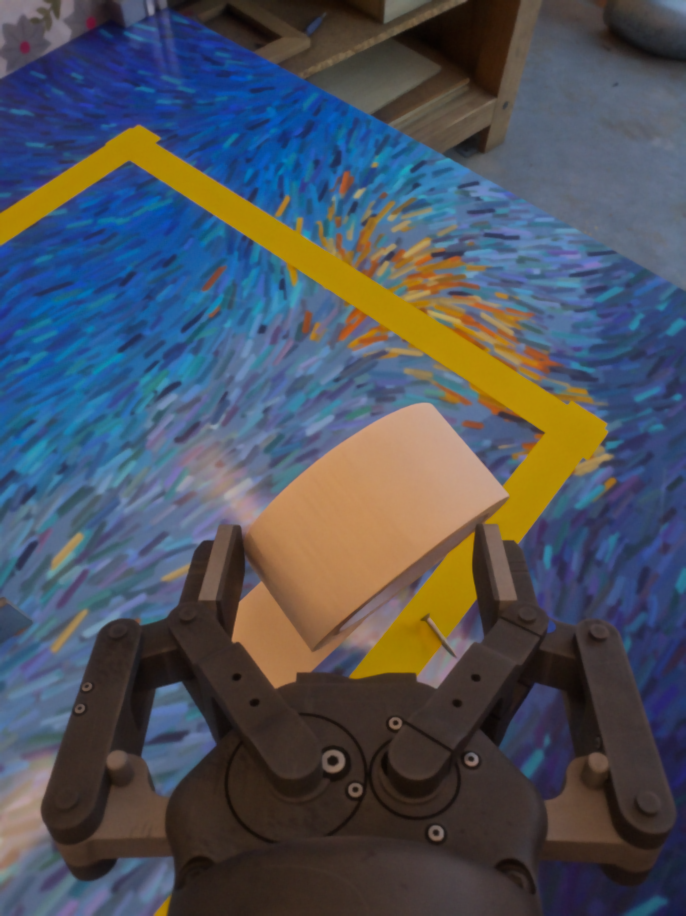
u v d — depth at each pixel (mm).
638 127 2051
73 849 146
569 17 2335
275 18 1387
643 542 461
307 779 144
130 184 610
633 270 582
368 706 166
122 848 149
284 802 146
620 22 2196
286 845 116
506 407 509
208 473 474
